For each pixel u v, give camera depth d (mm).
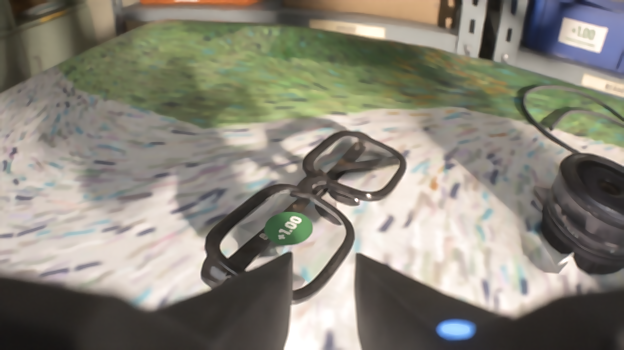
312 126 261
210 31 461
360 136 223
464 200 196
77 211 187
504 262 157
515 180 210
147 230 177
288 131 255
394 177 193
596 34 509
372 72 349
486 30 939
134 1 1387
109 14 1480
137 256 163
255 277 72
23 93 332
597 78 518
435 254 165
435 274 155
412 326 53
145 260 161
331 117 272
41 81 355
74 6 1400
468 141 247
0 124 280
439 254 165
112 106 295
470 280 151
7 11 1106
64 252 162
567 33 533
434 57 375
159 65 375
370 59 375
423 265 160
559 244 157
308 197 169
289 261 87
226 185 207
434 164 224
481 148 240
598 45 517
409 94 309
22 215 182
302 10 730
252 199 160
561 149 242
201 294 60
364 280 80
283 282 79
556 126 272
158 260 161
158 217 185
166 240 172
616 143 253
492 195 199
